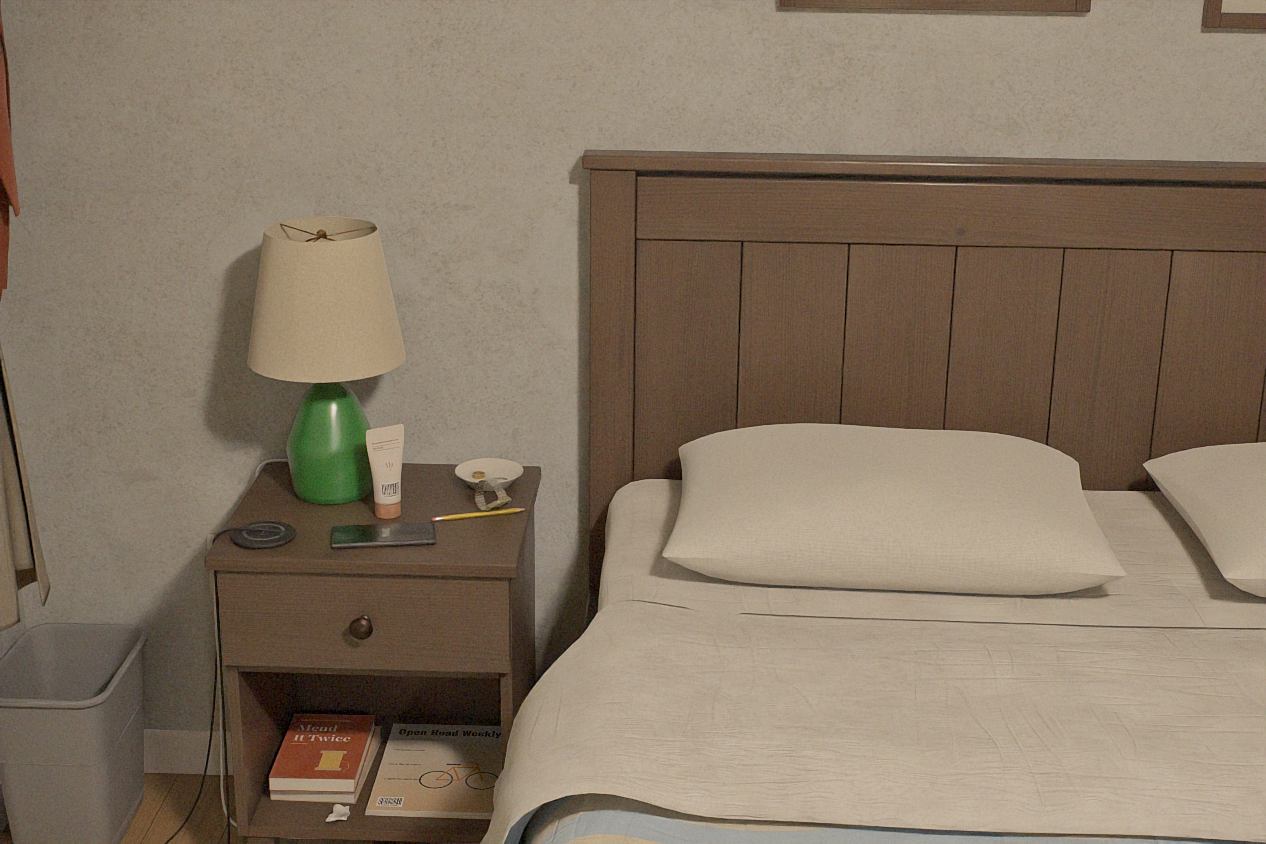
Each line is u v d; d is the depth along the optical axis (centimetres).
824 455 259.2
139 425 299.3
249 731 277.8
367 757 293.9
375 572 260.3
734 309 283.8
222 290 291.2
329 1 275.7
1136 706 207.9
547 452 298.2
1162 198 274.8
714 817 190.6
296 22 276.9
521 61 277.5
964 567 243.2
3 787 287.8
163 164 284.8
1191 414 286.7
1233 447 270.3
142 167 285.1
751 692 209.4
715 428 290.4
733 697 208.0
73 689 308.1
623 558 258.3
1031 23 272.9
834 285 282.0
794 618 240.9
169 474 302.0
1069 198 275.4
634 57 276.7
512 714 270.6
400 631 264.6
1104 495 283.6
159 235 288.6
